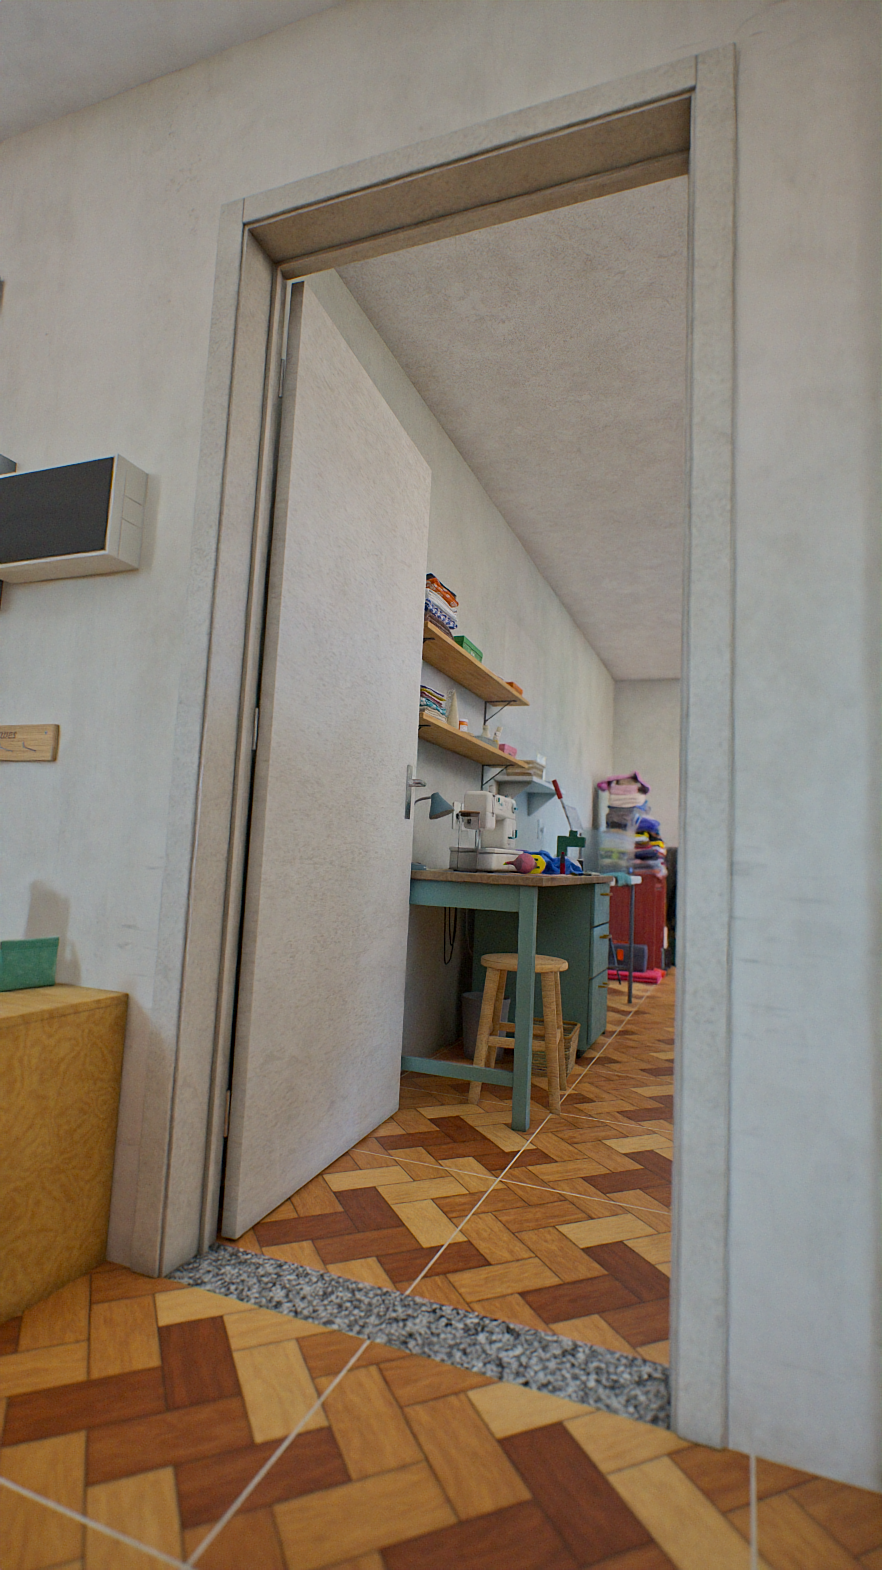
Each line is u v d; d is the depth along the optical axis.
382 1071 2.265
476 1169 1.982
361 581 2.083
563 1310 1.372
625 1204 1.817
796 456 1.179
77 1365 1.165
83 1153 1.409
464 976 3.498
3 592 1.777
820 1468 1.019
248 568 1.644
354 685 2.049
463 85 1.478
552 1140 2.216
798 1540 0.917
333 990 1.953
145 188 1.762
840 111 1.214
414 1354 1.230
